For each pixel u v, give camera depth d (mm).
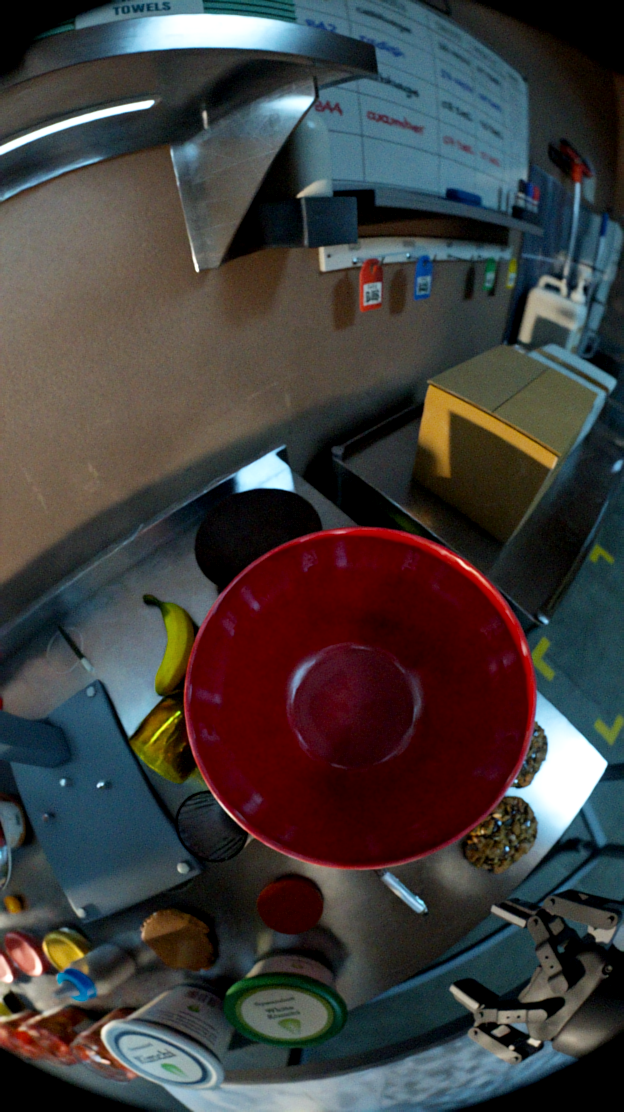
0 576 377
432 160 297
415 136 250
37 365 267
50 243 187
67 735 343
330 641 398
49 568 435
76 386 315
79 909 201
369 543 328
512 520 458
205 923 220
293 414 570
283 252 350
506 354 499
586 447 630
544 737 296
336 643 399
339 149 243
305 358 502
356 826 224
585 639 1148
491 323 755
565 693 1041
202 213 248
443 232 448
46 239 181
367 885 244
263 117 115
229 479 526
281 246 283
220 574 456
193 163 194
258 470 554
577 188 415
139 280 278
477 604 290
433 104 195
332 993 127
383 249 413
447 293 578
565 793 260
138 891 232
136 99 74
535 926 89
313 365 522
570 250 619
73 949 160
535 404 398
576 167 345
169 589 474
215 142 157
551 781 274
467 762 243
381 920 216
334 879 252
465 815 182
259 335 425
